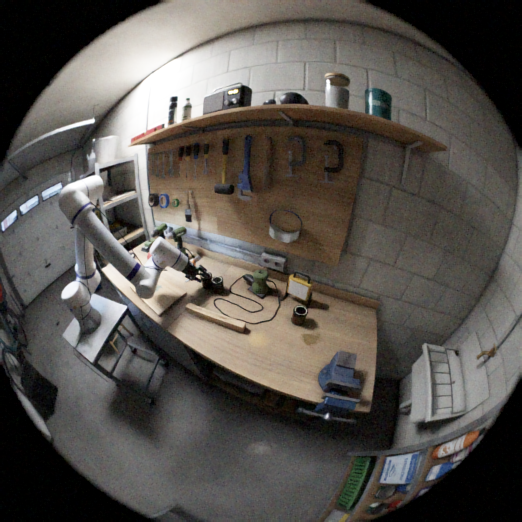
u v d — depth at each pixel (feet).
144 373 3.903
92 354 1.749
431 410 1.076
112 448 1.250
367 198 2.266
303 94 1.768
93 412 1.927
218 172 2.948
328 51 1.075
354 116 1.292
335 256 2.844
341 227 2.564
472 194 1.163
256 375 1.999
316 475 1.745
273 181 2.654
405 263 2.408
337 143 1.823
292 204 2.726
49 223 4.889
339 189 2.291
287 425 3.197
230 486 1.471
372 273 2.799
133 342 4.734
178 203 3.559
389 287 2.750
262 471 1.975
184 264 2.756
